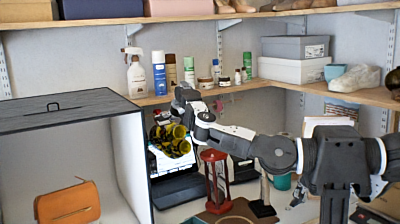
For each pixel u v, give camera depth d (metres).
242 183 1.591
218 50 1.738
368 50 1.492
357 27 1.523
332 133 0.852
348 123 1.367
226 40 1.762
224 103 1.835
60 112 1.074
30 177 1.407
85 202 1.221
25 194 1.410
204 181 1.600
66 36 1.406
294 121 1.991
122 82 1.553
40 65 1.382
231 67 1.809
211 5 1.452
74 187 1.215
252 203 1.353
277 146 0.878
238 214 1.329
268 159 0.870
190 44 1.672
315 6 1.371
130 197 1.376
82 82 1.472
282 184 1.489
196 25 1.667
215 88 1.588
